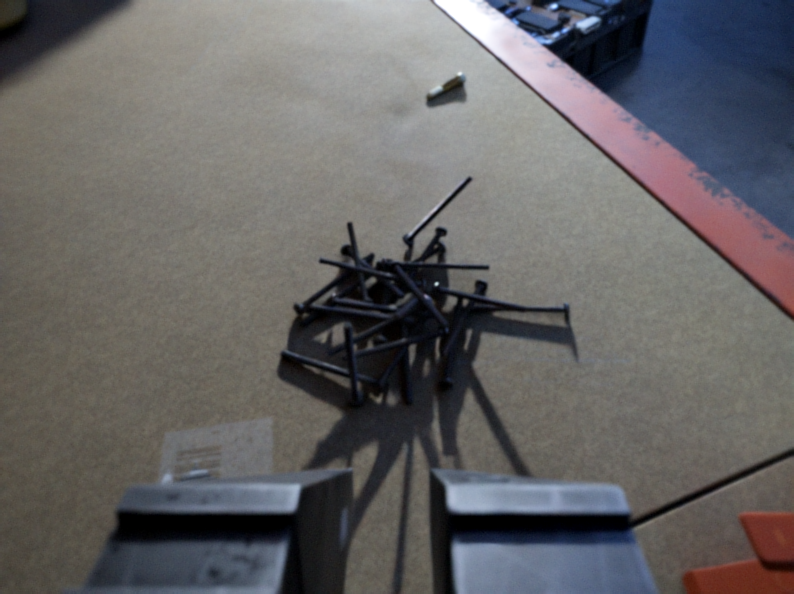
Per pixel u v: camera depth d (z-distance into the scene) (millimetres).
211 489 93
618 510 89
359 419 266
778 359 276
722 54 1601
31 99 473
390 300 312
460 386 275
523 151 394
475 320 300
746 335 286
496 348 288
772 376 270
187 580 81
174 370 289
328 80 469
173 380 285
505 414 264
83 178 398
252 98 457
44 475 255
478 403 268
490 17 530
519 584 80
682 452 248
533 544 86
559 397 268
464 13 538
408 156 396
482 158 391
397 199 367
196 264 337
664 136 1365
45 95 476
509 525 89
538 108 427
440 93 446
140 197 381
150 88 475
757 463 243
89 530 238
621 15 1487
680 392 267
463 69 470
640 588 80
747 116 1402
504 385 274
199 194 380
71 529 239
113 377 288
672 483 239
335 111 438
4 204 383
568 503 90
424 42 504
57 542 236
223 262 337
